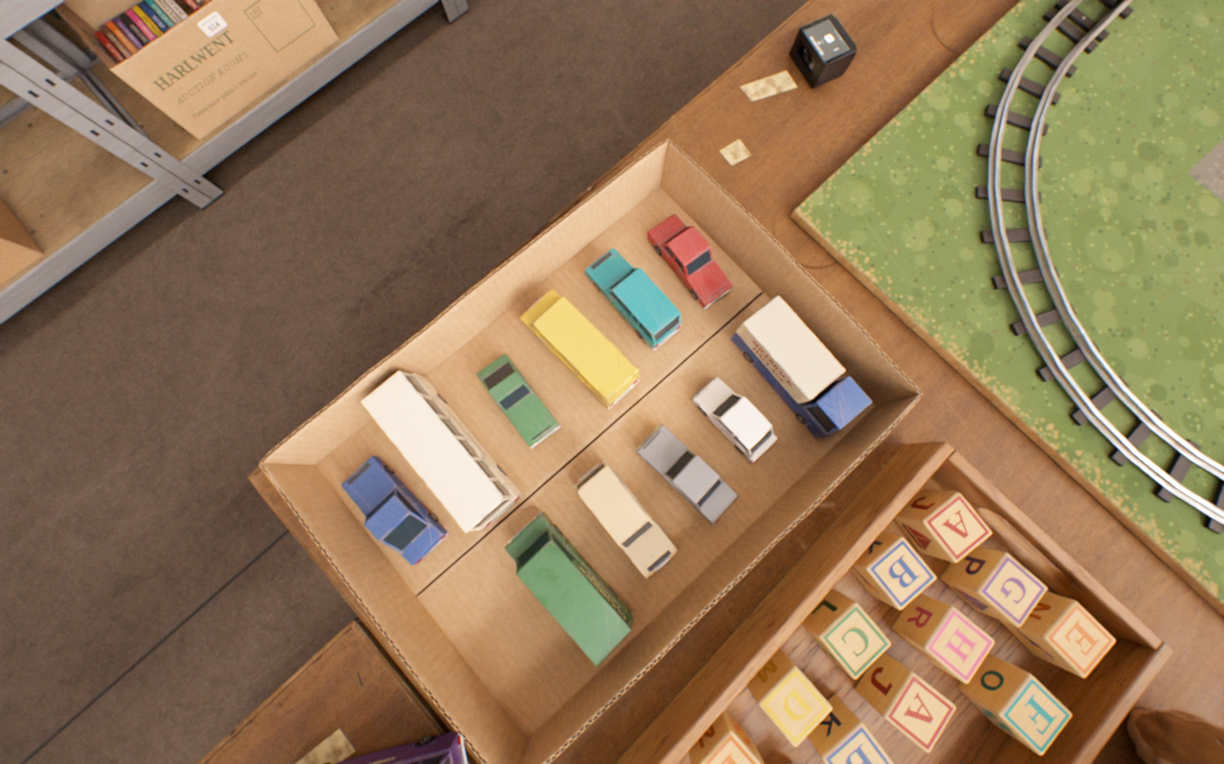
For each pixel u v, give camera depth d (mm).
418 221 1194
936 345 395
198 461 1085
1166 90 436
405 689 353
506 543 367
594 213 375
